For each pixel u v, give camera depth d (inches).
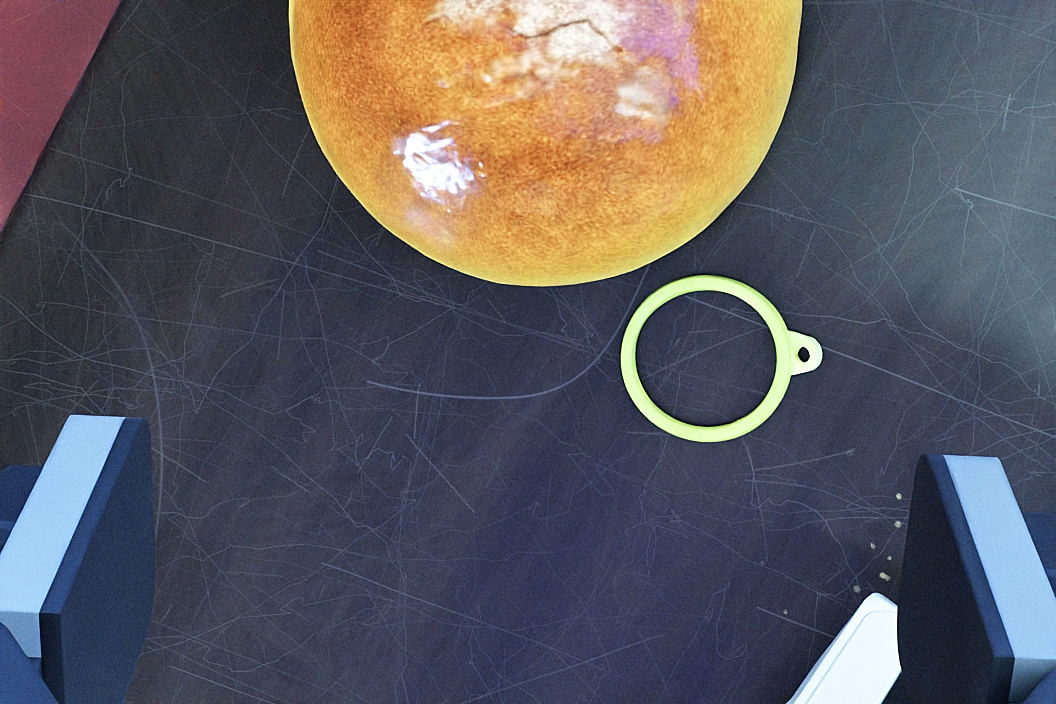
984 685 6.43
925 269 16.08
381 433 17.27
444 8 14.54
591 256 15.36
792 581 16.51
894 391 16.21
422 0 14.62
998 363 16.00
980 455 16.08
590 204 14.90
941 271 16.05
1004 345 15.98
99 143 17.72
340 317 17.29
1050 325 15.88
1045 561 7.17
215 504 17.68
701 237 16.50
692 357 16.58
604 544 16.86
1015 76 15.82
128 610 7.42
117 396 17.84
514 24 14.41
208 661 17.80
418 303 17.11
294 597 17.56
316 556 17.49
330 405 17.36
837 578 16.42
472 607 17.18
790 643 16.55
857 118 16.13
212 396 17.62
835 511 16.38
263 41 17.29
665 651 16.80
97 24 29.72
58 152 17.81
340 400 17.34
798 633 16.52
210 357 17.60
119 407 17.84
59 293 17.90
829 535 16.41
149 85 17.57
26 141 30.10
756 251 16.40
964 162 15.95
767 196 16.34
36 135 30.07
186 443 17.71
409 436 17.21
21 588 6.42
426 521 17.23
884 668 14.04
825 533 16.42
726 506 16.60
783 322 16.30
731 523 16.60
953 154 15.97
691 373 16.59
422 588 17.27
